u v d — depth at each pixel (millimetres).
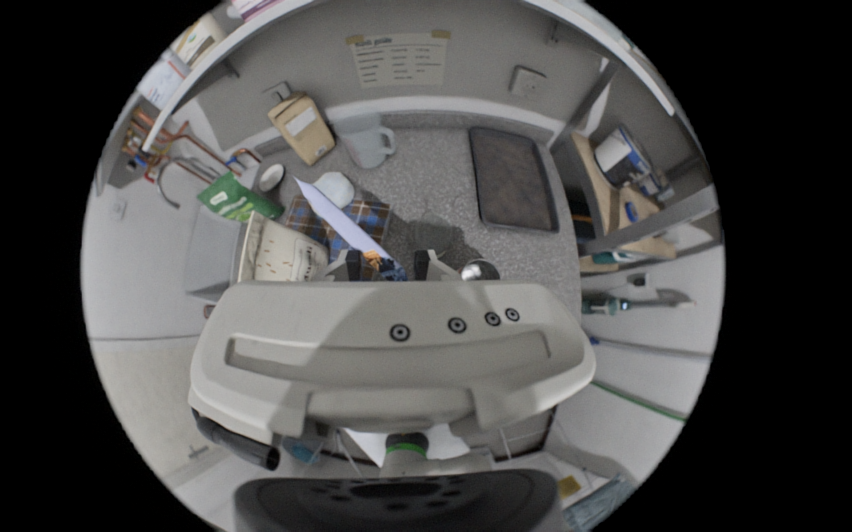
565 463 533
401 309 78
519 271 379
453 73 277
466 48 200
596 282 844
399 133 463
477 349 66
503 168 418
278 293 80
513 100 316
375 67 268
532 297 86
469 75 275
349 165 458
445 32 167
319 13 97
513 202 402
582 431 576
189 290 549
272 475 609
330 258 416
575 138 315
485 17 106
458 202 415
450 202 416
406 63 259
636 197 269
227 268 823
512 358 61
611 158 229
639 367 350
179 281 501
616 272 661
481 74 264
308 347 62
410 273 400
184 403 367
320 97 339
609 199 281
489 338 67
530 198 399
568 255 370
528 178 408
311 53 198
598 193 287
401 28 165
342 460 1038
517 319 74
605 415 454
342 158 465
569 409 816
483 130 419
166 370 335
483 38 163
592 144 309
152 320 302
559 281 364
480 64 236
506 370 57
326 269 110
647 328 368
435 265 121
